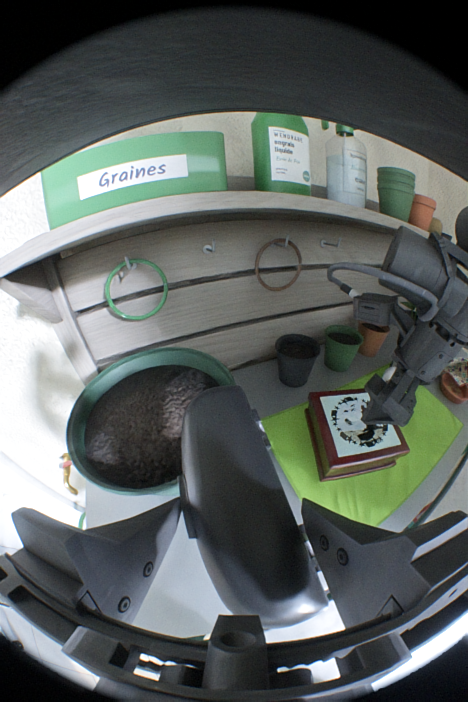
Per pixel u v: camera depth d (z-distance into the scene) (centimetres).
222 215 33.0
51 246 13.2
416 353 15.7
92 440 21.7
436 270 10.3
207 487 9.3
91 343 32.8
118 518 22.1
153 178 14.3
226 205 17.5
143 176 13.8
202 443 11.2
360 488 23.8
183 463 11.0
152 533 6.5
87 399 25.5
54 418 43.2
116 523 5.9
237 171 28.3
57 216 12.5
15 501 74.0
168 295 33.8
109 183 13.0
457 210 32.8
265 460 11.0
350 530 5.5
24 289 16.7
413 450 26.3
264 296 40.5
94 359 34.8
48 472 53.4
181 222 31.4
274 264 37.1
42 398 38.7
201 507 8.6
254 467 10.2
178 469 19.2
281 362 39.3
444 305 10.8
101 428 23.3
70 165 10.0
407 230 11.0
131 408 26.0
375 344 44.6
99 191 13.0
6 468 39.7
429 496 19.2
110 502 24.0
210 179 16.2
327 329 44.3
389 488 22.5
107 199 13.9
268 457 11.4
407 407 14.7
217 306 38.3
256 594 5.3
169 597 13.9
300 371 38.2
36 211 19.1
